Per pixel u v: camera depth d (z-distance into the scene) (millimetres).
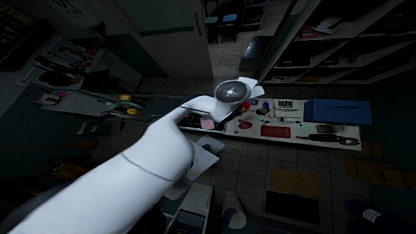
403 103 1061
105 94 1675
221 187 1410
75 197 84
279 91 1690
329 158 1301
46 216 75
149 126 179
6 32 1055
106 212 82
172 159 125
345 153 1288
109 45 1493
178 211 892
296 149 1394
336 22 810
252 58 1582
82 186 91
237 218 1090
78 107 1425
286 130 672
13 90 1205
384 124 1155
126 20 1071
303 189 1249
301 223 1163
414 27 727
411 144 963
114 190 89
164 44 1321
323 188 1222
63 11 1009
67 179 1386
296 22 884
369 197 1132
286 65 1223
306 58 1201
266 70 1461
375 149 1131
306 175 1285
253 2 1805
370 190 1145
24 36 1108
